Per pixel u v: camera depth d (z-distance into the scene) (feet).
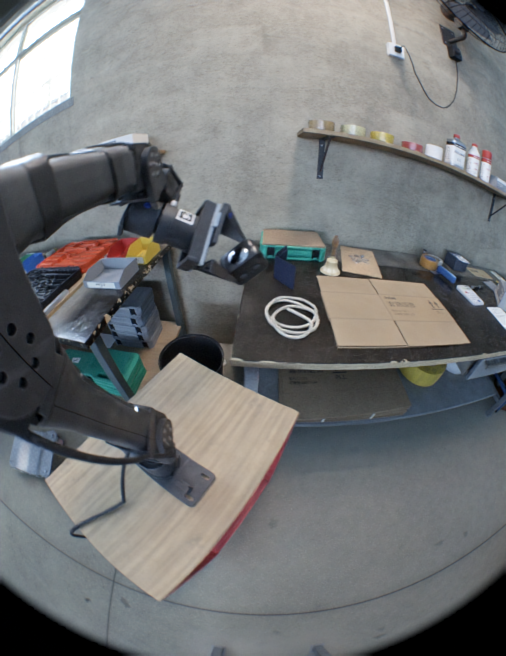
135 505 0.820
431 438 3.034
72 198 0.400
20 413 0.209
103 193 0.529
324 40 1.776
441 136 2.320
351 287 2.603
